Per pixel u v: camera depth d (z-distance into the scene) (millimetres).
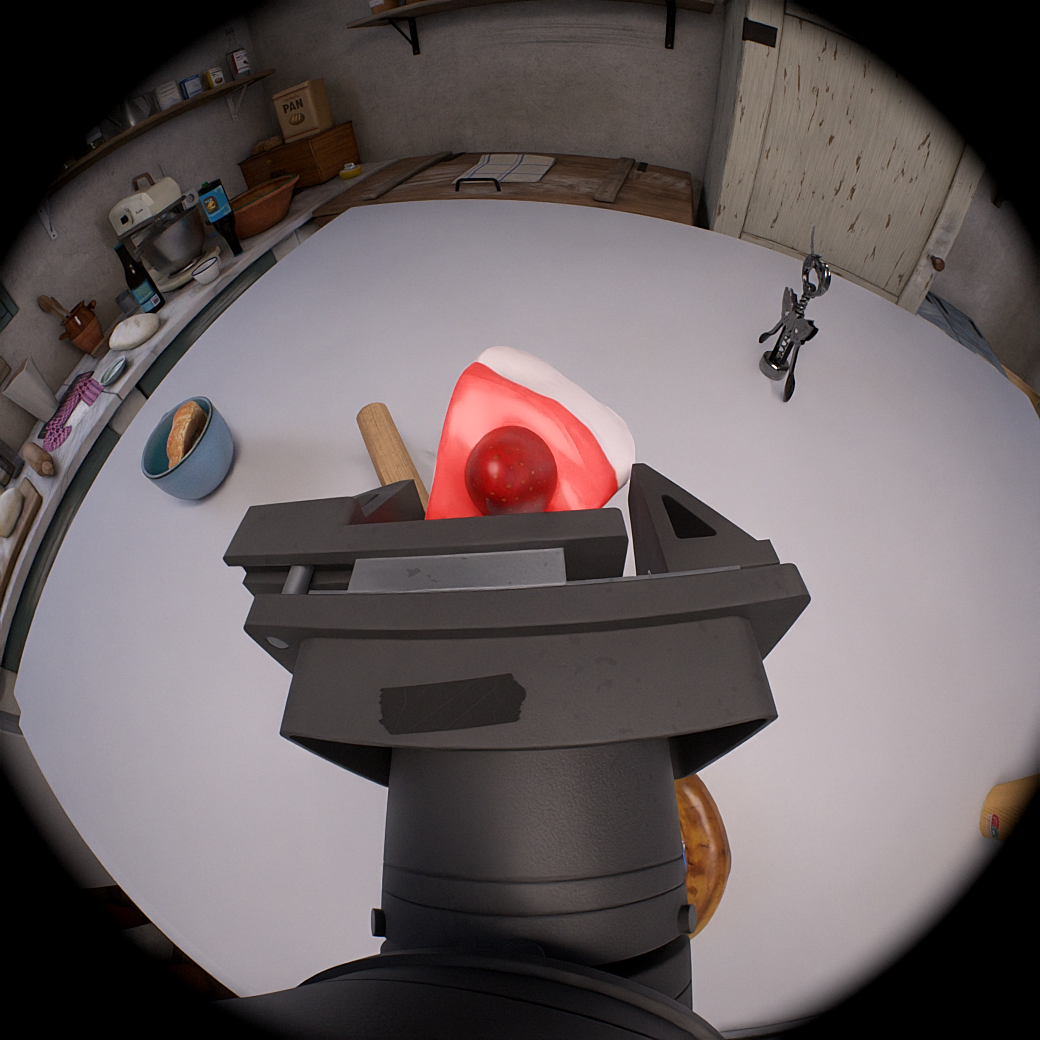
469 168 985
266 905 194
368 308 538
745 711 51
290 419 438
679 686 56
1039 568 277
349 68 816
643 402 421
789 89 373
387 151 1180
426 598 67
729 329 485
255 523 83
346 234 709
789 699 272
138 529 378
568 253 588
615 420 152
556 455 117
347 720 55
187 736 266
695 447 391
